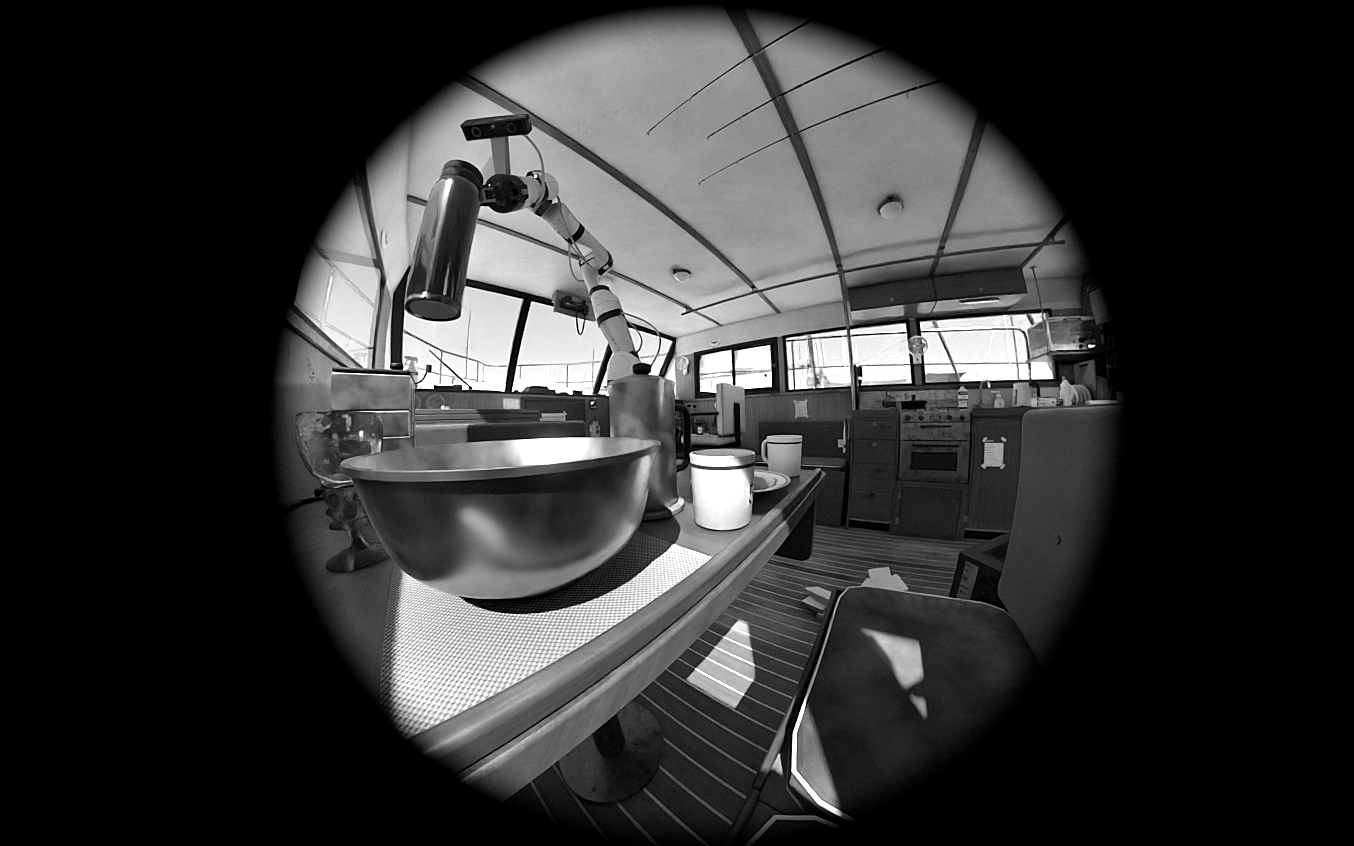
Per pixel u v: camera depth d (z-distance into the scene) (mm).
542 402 1986
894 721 199
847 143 637
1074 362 996
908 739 170
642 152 734
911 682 247
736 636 839
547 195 441
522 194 310
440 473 78
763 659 713
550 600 150
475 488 88
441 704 60
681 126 631
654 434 334
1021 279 1024
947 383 1654
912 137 539
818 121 572
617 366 708
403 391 293
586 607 148
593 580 181
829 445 2294
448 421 825
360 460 103
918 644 311
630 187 908
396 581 128
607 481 134
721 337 2953
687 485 512
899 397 1845
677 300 2197
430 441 693
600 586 174
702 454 348
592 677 90
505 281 1523
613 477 138
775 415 2635
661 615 130
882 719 207
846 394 2197
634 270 1655
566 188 860
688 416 433
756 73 436
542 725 66
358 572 124
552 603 147
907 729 183
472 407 1531
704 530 292
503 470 91
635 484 162
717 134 666
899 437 1533
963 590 501
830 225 1129
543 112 502
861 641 355
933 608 384
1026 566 268
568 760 354
